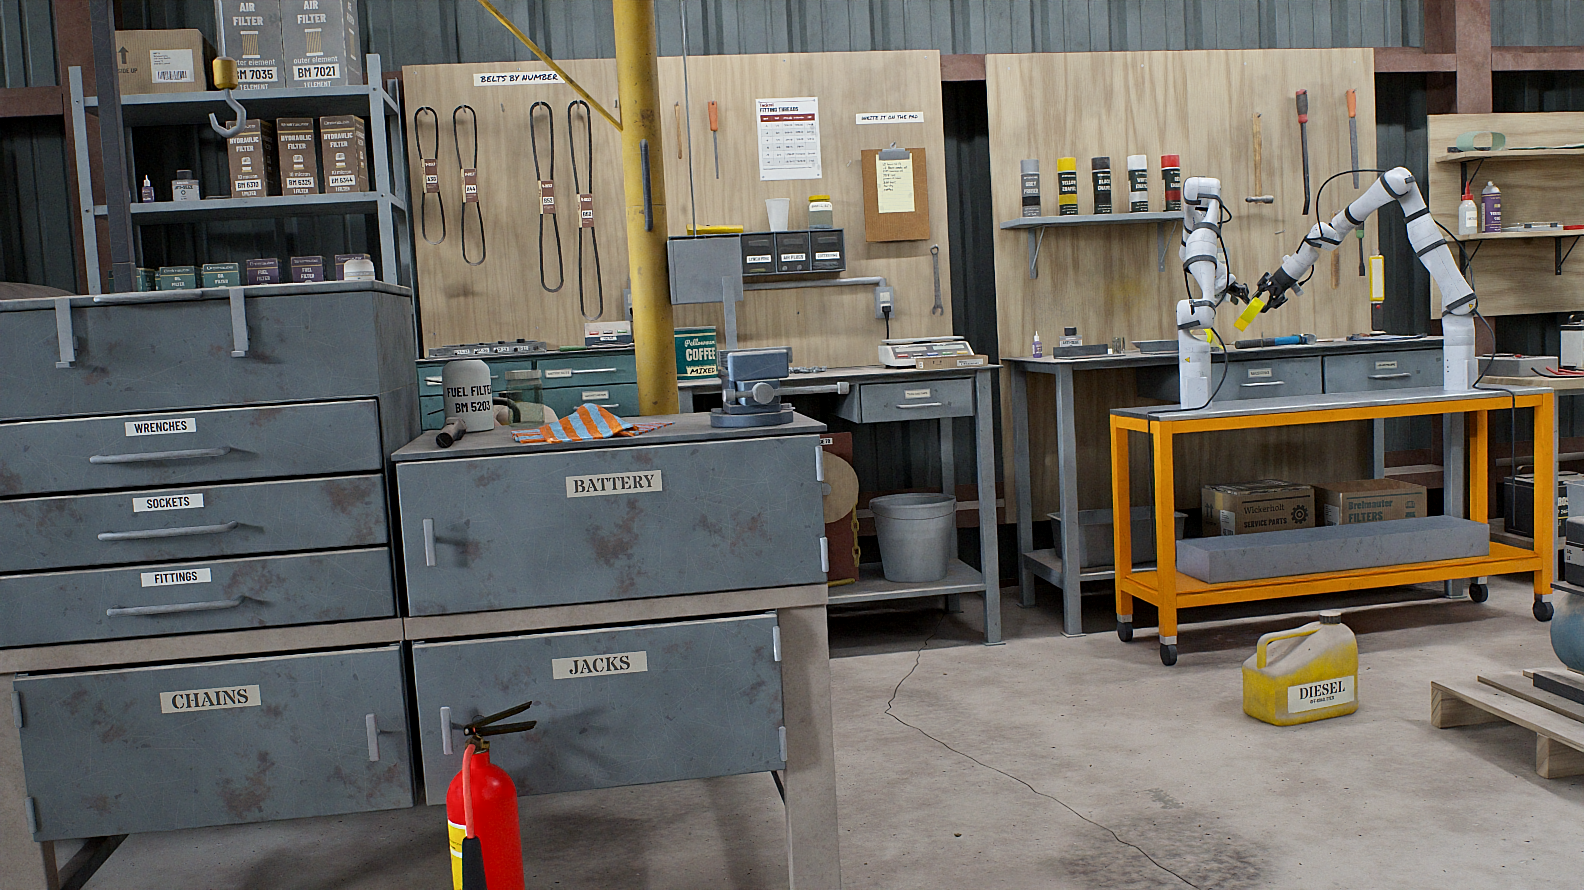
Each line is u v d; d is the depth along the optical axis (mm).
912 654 4228
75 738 2153
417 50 4578
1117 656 4060
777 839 2782
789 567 2310
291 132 4013
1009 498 4813
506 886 2149
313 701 2207
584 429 2280
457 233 4438
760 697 2323
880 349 4517
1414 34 5146
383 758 2233
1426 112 5163
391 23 4562
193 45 3952
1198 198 4107
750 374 2233
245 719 2192
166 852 2870
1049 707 3587
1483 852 2493
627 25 2883
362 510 2192
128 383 2138
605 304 4533
